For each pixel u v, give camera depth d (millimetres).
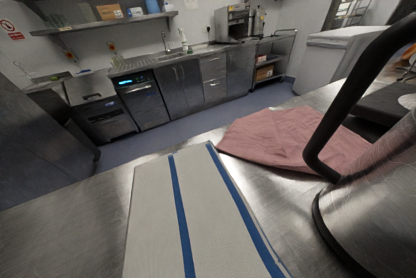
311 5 1972
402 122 109
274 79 2981
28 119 972
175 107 2018
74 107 1488
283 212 215
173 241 201
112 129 1806
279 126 377
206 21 2028
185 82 1853
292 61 2521
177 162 319
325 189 196
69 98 1477
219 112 2205
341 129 335
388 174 108
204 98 2136
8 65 1439
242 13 1826
